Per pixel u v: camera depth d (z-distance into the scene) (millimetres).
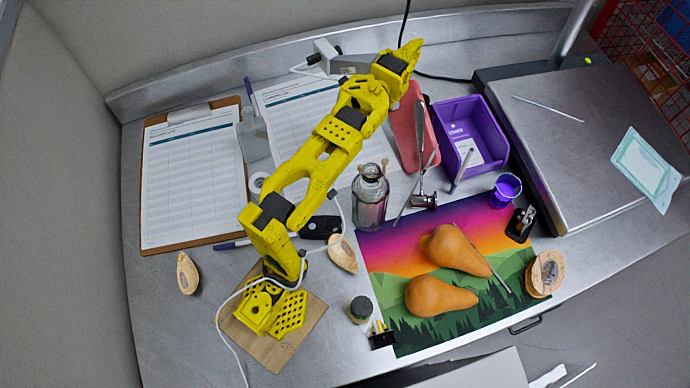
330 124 444
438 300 562
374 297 627
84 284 523
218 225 672
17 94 437
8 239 372
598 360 1356
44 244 440
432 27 817
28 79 466
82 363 445
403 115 695
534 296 615
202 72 737
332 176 430
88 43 608
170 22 654
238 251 657
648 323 1410
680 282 1486
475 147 736
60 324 426
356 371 576
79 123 617
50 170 494
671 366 1322
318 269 646
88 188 616
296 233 662
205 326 600
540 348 1395
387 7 798
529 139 662
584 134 671
